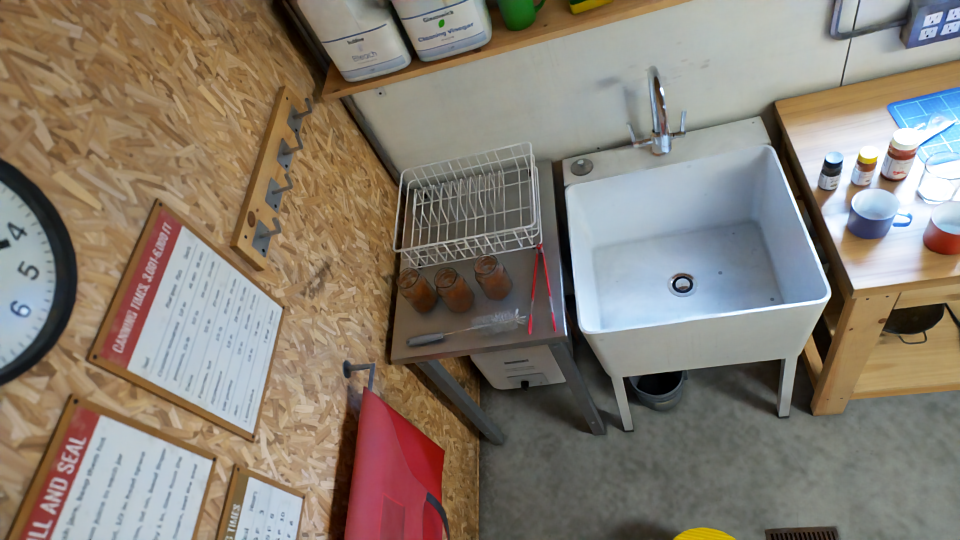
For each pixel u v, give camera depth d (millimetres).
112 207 873
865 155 1353
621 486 2067
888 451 1883
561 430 2243
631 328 1447
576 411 2266
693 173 1717
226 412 1012
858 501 1835
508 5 1294
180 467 900
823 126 1555
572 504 2084
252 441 1064
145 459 844
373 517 1219
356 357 1492
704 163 1685
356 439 1422
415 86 1627
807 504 1870
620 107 1683
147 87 981
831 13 1444
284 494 1121
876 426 1931
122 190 896
